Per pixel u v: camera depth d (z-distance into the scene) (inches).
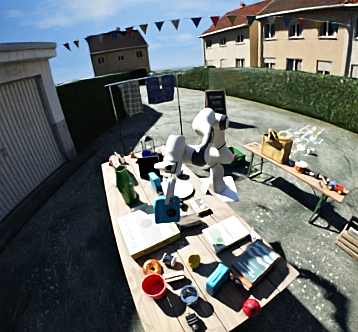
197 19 81.73
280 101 232.85
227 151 50.73
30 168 106.05
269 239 65.04
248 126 177.17
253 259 28.21
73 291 50.47
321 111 181.26
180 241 37.27
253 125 179.10
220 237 35.64
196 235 38.31
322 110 179.46
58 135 129.66
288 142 74.01
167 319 23.35
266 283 26.72
